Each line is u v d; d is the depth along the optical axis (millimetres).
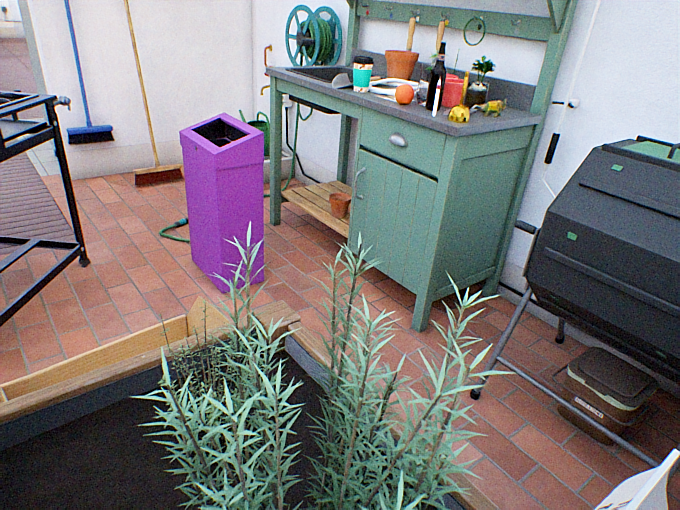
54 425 582
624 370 1582
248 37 3543
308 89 2234
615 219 1229
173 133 3508
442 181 1716
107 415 607
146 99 3108
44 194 2982
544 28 1789
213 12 3315
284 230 2791
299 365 714
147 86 3259
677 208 1154
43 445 561
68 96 3000
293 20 3107
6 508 489
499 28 1931
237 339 321
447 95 1831
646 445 1590
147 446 575
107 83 3102
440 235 1808
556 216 1321
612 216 1236
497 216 2049
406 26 2385
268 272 2369
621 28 1646
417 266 1937
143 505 505
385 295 2266
